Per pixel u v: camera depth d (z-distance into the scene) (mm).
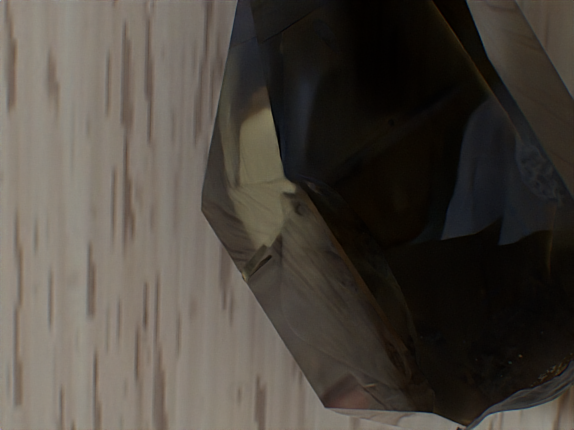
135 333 179
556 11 184
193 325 181
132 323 179
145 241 177
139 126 174
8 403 177
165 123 175
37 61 170
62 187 174
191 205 178
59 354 178
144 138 175
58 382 178
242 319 182
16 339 176
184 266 179
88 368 179
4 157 171
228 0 174
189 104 175
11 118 171
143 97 174
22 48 169
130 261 177
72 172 174
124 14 171
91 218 175
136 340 179
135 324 179
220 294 181
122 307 178
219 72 175
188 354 181
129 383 180
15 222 173
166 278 179
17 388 177
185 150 176
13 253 174
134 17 172
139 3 171
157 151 175
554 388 174
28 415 178
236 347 183
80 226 175
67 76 171
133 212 176
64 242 175
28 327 176
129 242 177
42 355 177
